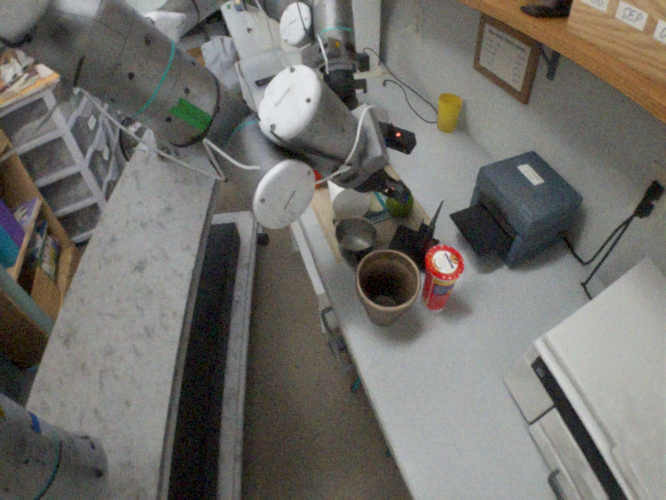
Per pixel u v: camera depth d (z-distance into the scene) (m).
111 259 0.779
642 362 0.369
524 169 0.683
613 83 0.342
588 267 0.669
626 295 0.440
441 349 0.581
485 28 0.778
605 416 0.334
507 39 0.722
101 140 1.851
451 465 0.455
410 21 1.113
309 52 0.731
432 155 0.940
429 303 0.612
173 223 0.850
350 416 1.191
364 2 1.158
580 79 0.582
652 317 0.410
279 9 0.898
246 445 1.128
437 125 1.025
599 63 0.352
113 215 0.885
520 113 0.778
